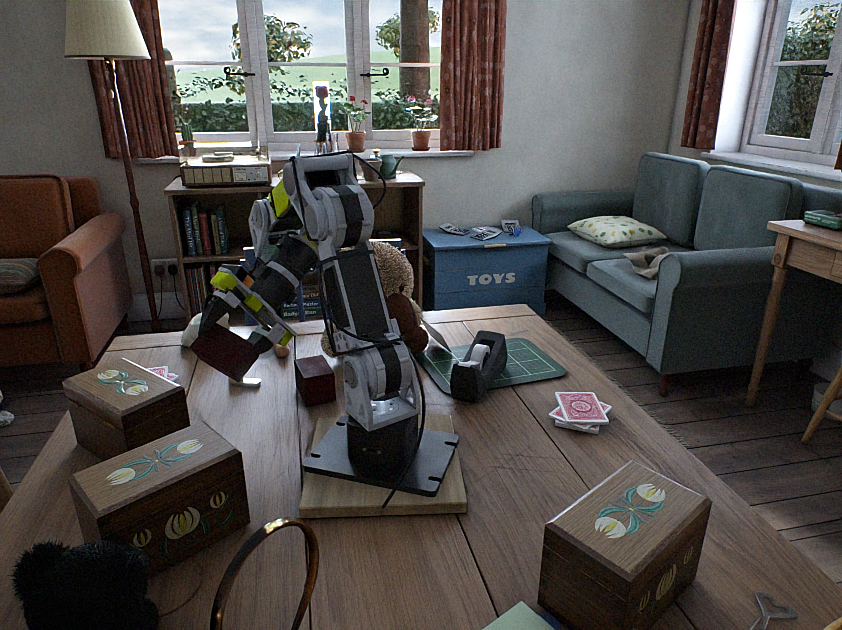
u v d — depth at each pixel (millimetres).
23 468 2002
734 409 2372
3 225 2609
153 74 2796
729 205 2658
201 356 863
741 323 2367
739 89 3149
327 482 734
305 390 926
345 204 711
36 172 2893
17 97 2765
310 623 591
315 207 715
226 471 645
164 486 596
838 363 2549
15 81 2740
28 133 2826
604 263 2808
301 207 743
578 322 3231
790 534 1716
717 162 3196
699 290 2263
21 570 485
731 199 2643
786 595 595
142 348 1147
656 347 2382
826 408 2069
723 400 2439
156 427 768
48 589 477
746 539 668
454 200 3415
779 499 1860
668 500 573
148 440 762
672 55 3392
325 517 701
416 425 782
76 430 828
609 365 2740
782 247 2138
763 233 2483
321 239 736
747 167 2991
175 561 628
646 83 3418
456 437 812
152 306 2905
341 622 564
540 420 903
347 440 756
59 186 2668
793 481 1944
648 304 2408
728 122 3204
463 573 621
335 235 717
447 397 968
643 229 3062
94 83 2787
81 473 611
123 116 2841
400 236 3218
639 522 545
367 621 566
